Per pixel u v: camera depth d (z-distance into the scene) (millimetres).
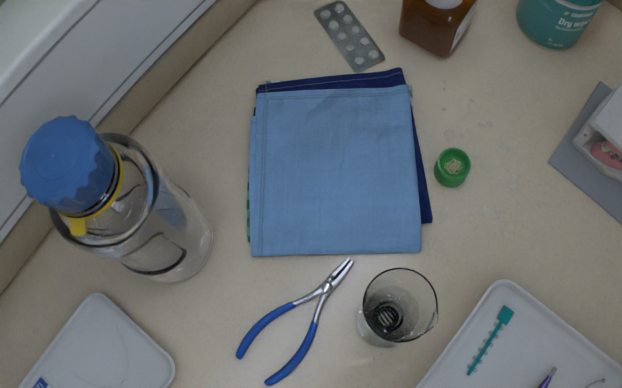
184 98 514
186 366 427
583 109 486
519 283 436
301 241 447
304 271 450
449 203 464
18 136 308
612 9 531
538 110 490
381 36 526
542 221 453
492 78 504
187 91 516
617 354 408
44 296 453
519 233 451
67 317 445
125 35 343
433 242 453
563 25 467
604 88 493
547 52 513
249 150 491
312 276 449
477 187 467
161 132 502
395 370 418
